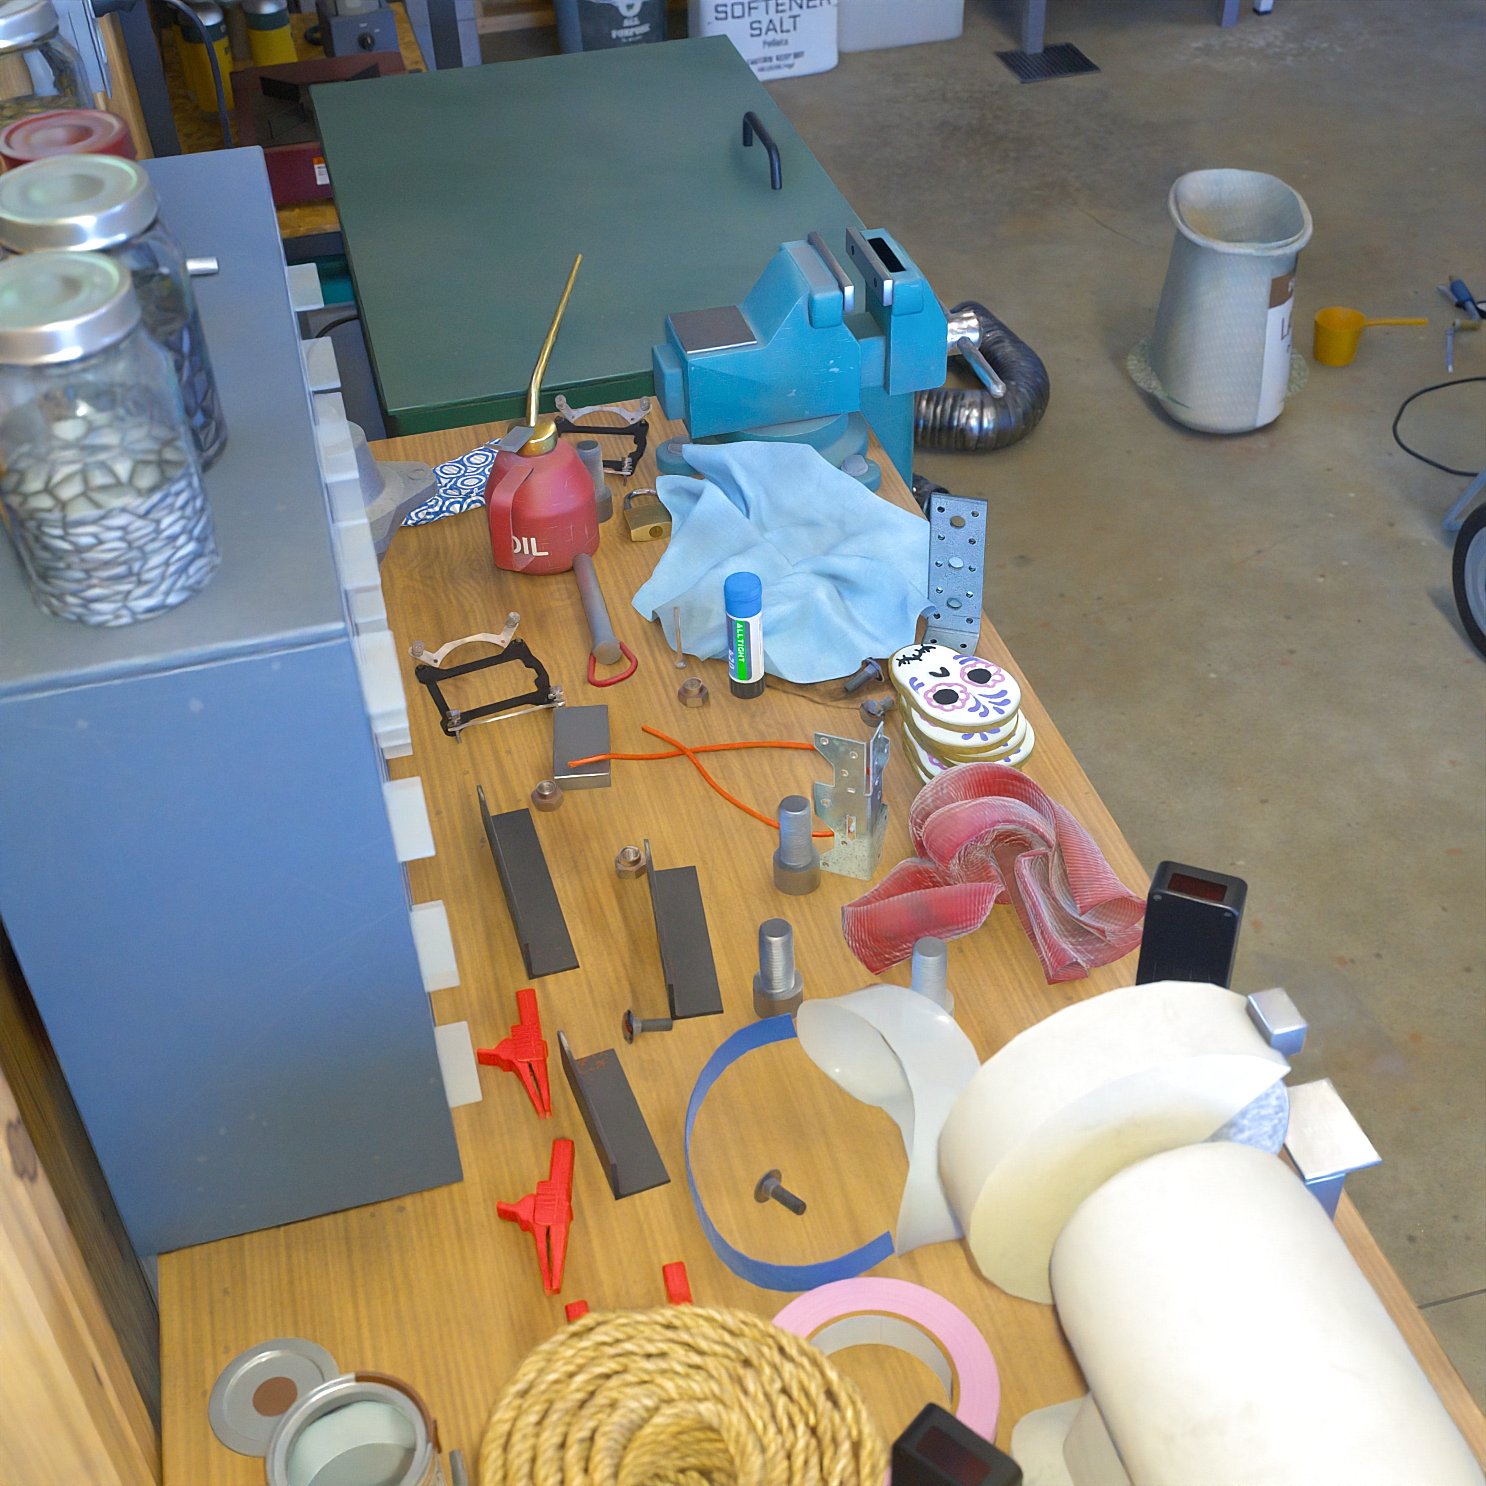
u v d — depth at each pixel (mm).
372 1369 963
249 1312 991
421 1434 859
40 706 750
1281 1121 887
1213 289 3119
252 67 3017
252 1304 995
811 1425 727
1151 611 2909
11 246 770
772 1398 729
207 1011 873
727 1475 742
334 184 2078
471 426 1672
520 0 4955
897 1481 818
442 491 1570
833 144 4295
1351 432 3284
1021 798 1214
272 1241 1024
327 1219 1034
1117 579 2977
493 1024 1137
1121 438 3296
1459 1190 2083
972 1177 847
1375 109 4333
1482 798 2563
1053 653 2837
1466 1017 2271
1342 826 2530
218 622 766
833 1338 954
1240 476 3190
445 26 2656
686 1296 973
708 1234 1009
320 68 3006
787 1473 705
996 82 4538
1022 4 4929
